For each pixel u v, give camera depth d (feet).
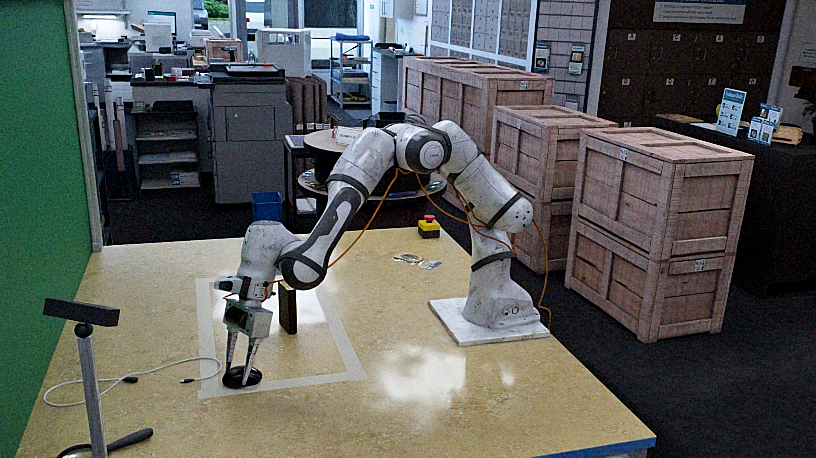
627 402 10.183
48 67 6.298
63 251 6.436
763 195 13.792
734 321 12.972
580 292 13.753
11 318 4.645
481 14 22.364
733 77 20.043
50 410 5.021
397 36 31.092
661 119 16.602
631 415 5.211
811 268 14.126
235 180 18.049
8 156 4.821
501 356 6.001
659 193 11.285
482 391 5.458
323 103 18.989
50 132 6.207
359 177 5.316
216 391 5.328
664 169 11.127
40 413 4.982
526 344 6.224
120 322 6.364
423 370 5.733
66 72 7.144
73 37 7.353
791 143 14.014
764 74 20.351
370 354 5.957
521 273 14.880
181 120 20.106
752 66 20.117
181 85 19.827
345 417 5.062
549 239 14.721
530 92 17.398
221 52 26.277
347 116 32.956
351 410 5.149
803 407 10.255
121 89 32.632
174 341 6.058
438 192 10.576
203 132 20.460
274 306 6.795
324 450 4.690
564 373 5.764
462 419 5.088
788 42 20.205
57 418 4.932
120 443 4.616
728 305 13.656
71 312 3.629
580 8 18.229
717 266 11.978
